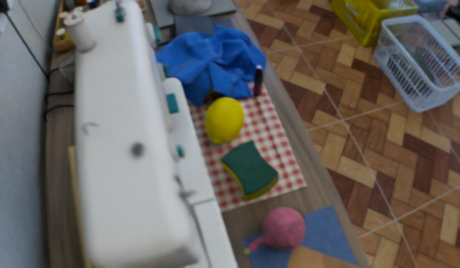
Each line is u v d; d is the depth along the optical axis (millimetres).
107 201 238
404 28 1719
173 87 557
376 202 1267
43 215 582
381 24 1537
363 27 1717
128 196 241
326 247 479
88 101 293
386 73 1657
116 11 365
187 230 237
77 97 303
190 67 585
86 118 282
